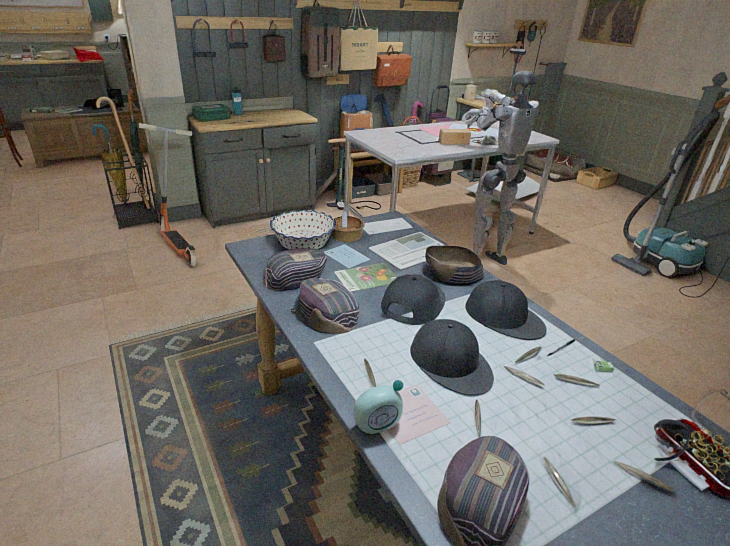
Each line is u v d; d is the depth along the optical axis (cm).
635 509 100.6
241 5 354.3
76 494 182.2
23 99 589.3
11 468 190.6
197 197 394.5
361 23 404.4
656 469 109.4
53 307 284.4
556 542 93.8
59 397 223.7
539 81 536.5
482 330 152.2
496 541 88.5
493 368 136.8
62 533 169.2
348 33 390.9
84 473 190.0
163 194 354.2
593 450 113.3
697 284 337.1
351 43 396.0
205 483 187.7
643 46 462.0
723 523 98.7
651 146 476.0
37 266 323.5
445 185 492.4
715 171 431.8
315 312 146.4
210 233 376.6
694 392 243.7
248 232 380.8
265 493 185.1
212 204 372.2
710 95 326.5
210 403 223.6
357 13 398.8
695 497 103.7
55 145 486.8
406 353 141.0
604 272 347.8
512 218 333.8
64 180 461.8
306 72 384.3
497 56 492.0
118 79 667.2
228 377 238.8
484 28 468.6
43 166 490.3
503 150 304.5
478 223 327.8
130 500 180.9
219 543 167.8
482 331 151.7
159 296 298.6
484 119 299.7
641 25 459.5
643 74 467.7
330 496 185.1
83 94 617.1
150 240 362.4
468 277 172.8
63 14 604.8
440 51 454.4
